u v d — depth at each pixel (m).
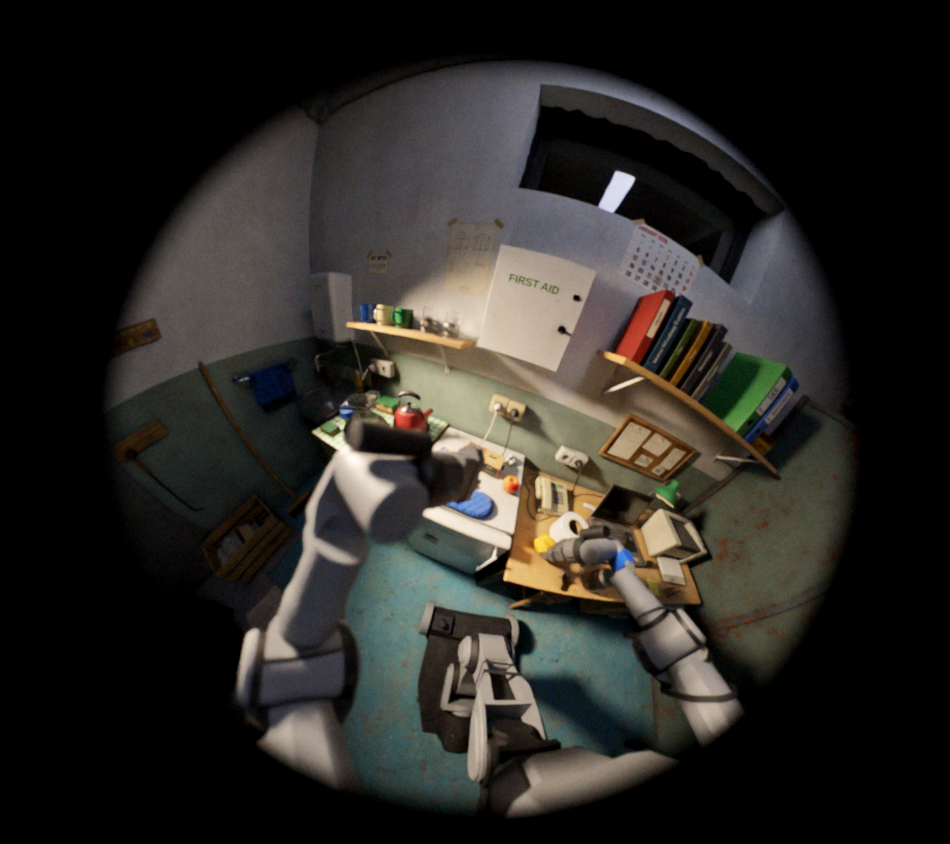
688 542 0.542
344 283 0.602
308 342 0.867
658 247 0.294
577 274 0.374
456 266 0.537
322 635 0.089
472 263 0.519
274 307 0.560
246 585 0.457
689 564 0.624
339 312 0.662
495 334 0.554
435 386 0.896
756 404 0.251
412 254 0.535
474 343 0.701
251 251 0.301
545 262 0.381
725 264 0.254
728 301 0.265
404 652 0.579
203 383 0.344
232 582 0.413
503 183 0.316
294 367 0.839
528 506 0.789
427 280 0.594
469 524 0.583
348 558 0.124
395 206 0.410
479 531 0.569
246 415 0.612
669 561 0.594
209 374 0.362
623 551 0.339
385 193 0.372
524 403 0.808
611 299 0.458
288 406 0.884
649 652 0.133
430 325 0.610
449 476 0.219
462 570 1.006
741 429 0.307
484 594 0.950
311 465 1.210
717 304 0.294
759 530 0.315
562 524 0.635
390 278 0.613
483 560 0.706
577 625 0.820
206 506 0.402
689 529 0.622
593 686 0.478
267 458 0.801
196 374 0.301
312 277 0.532
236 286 0.328
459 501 0.309
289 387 0.806
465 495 0.304
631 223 0.285
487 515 0.606
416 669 0.522
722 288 0.256
